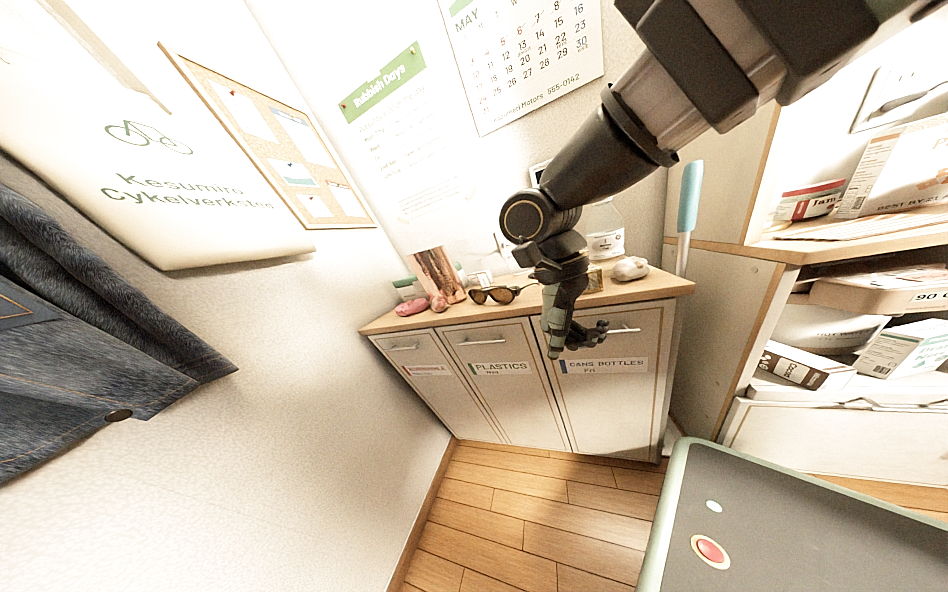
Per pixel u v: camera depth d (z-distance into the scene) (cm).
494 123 56.2
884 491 52.6
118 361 25.7
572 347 29.2
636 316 38.0
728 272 41.7
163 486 30.7
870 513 37.6
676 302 36.5
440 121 58.9
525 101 52.3
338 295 61.3
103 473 27.2
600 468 73.8
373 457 61.1
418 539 68.5
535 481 75.5
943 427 38.5
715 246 43.5
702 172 35.6
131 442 29.3
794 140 45.0
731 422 50.7
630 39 43.4
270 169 50.9
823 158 45.6
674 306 35.2
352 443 56.5
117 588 26.6
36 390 21.8
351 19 51.3
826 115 42.2
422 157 65.4
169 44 40.4
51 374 22.6
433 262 53.3
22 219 22.6
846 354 45.8
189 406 34.2
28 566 22.8
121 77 32.5
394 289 83.2
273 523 40.1
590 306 39.1
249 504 37.9
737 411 48.2
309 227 56.3
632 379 47.5
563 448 75.8
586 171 15.9
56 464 24.9
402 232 82.9
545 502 69.1
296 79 61.3
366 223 75.5
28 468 21.4
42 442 22.5
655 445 60.8
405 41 51.4
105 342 25.3
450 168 65.3
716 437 57.8
